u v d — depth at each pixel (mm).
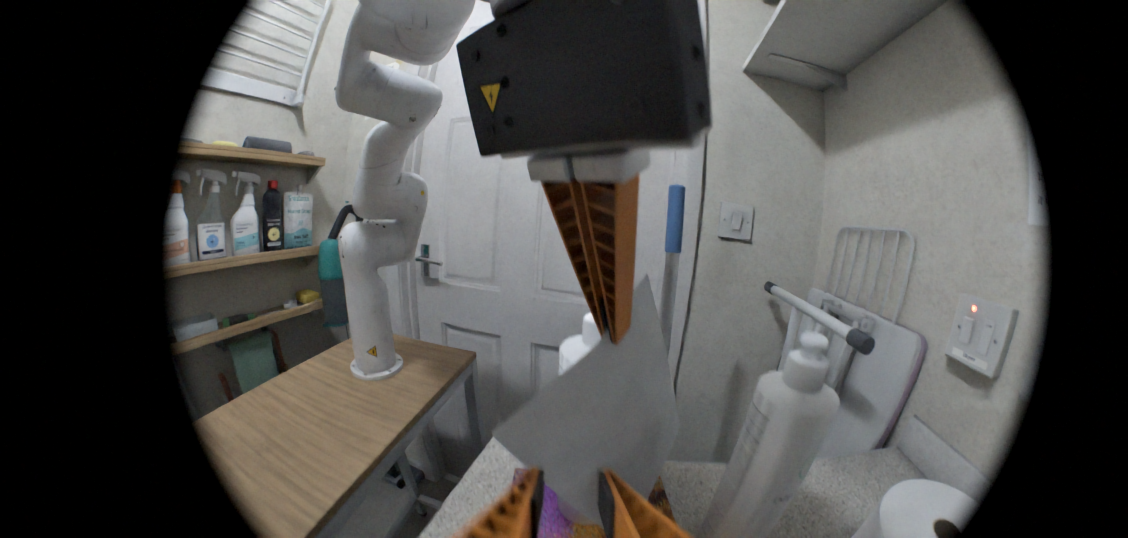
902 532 101
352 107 293
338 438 287
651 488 251
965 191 215
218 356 366
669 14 67
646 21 71
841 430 390
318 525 153
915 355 275
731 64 622
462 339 911
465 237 858
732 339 720
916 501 122
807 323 443
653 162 752
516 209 820
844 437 375
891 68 326
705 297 716
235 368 385
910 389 280
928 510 107
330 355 487
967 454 150
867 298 443
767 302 695
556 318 847
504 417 937
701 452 779
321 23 490
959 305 212
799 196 647
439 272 888
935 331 262
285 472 187
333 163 769
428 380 512
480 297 874
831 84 539
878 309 406
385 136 374
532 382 896
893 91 336
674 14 67
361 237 429
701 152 656
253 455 176
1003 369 137
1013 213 140
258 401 266
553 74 97
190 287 294
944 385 224
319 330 772
